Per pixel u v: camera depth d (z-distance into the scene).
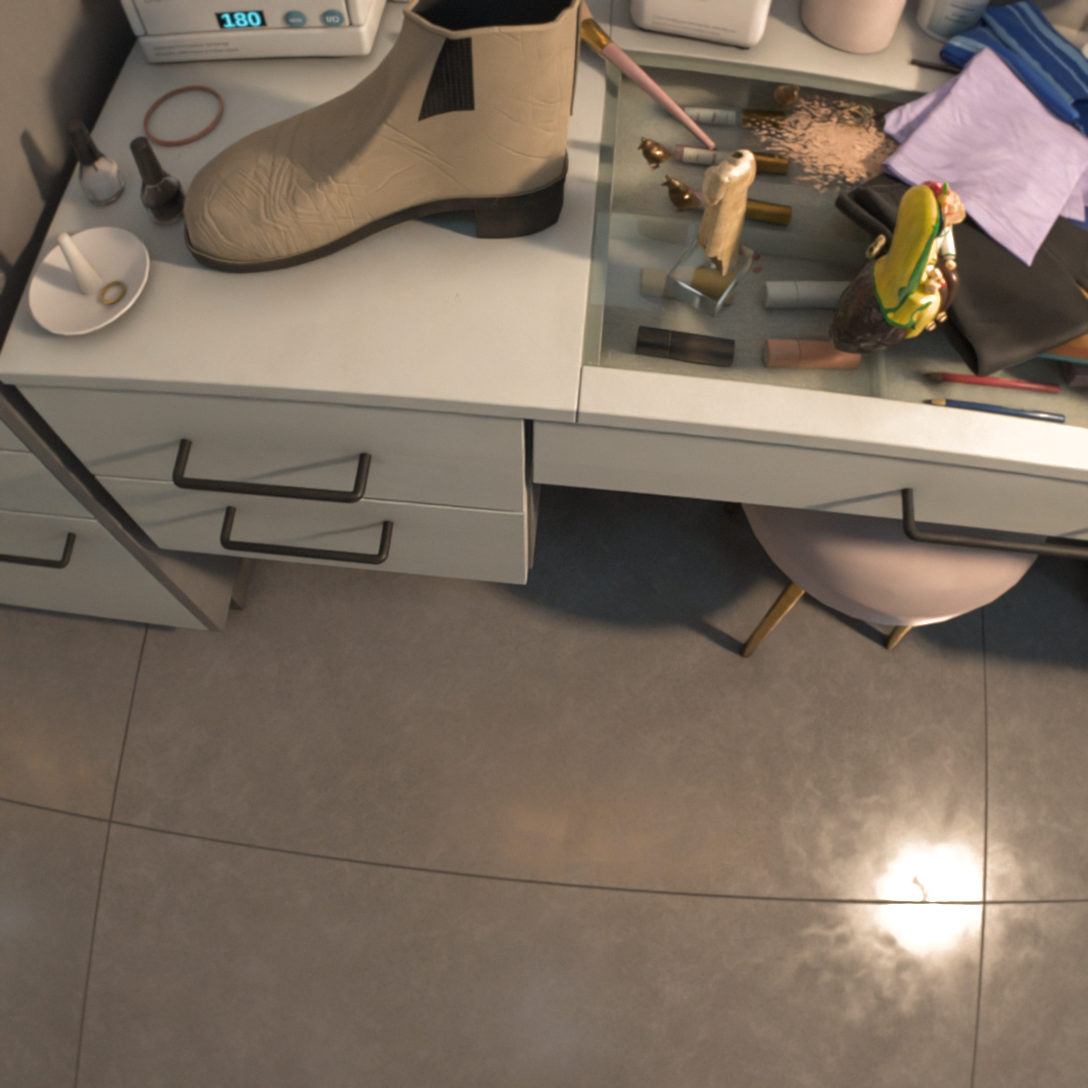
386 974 1.189
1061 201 0.683
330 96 0.719
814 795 1.274
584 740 1.302
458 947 1.203
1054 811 1.259
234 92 0.723
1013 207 0.667
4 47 0.592
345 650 1.343
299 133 0.615
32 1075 1.119
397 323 0.641
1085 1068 1.123
